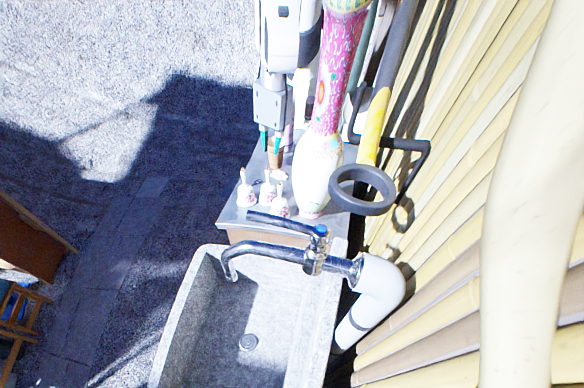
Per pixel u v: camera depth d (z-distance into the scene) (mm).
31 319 1473
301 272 679
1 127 1888
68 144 1847
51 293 1630
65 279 1633
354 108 267
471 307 170
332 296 494
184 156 1758
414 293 301
